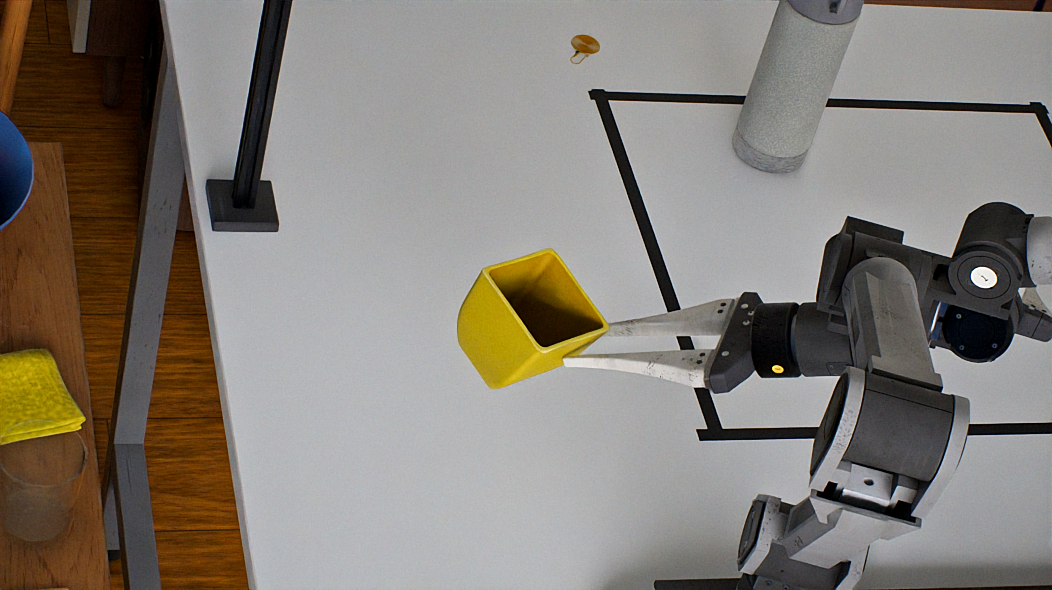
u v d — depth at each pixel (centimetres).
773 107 239.2
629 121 245.9
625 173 239.9
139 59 374.9
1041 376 230.9
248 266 220.1
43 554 208.3
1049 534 216.1
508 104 244.0
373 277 222.3
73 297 230.7
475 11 253.9
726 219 238.1
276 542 197.9
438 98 242.5
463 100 243.1
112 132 361.8
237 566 308.3
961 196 248.0
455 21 252.0
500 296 197.5
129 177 355.6
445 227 229.1
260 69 212.4
